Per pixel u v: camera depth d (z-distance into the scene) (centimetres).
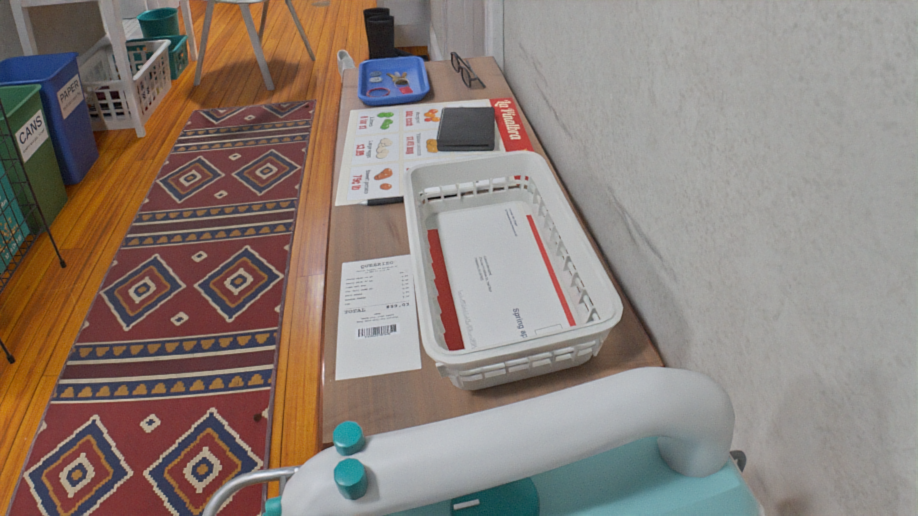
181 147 209.9
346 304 53.6
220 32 338.2
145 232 160.3
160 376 112.8
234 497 89.3
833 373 31.2
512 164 70.6
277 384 117.5
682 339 50.6
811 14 32.4
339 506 16.8
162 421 101.8
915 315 25.5
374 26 270.2
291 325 135.1
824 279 32.2
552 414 20.1
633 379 21.7
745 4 38.7
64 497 78.8
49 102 165.6
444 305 54.1
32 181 147.9
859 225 29.4
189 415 104.8
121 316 127.3
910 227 26.0
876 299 28.1
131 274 142.4
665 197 52.6
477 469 18.4
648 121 55.1
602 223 69.8
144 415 102.0
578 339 45.9
